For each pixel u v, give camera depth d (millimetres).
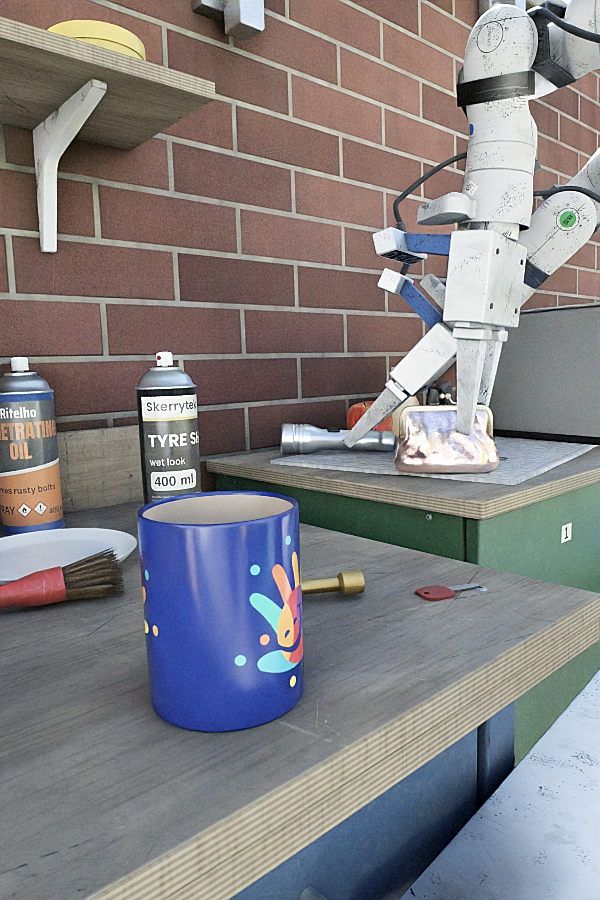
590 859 377
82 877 211
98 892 205
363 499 722
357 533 735
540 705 731
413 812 405
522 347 1001
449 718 336
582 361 917
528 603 443
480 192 643
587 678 814
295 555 313
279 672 304
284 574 303
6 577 518
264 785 257
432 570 522
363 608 445
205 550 284
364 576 513
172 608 292
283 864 330
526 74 604
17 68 593
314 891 341
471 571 516
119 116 718
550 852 385
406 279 844
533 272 766
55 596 455
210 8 866
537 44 607
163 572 292
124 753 282
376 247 705
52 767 273
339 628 412
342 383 1127
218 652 290
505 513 645
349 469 786
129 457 832
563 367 944
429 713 321
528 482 676
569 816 415
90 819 239
